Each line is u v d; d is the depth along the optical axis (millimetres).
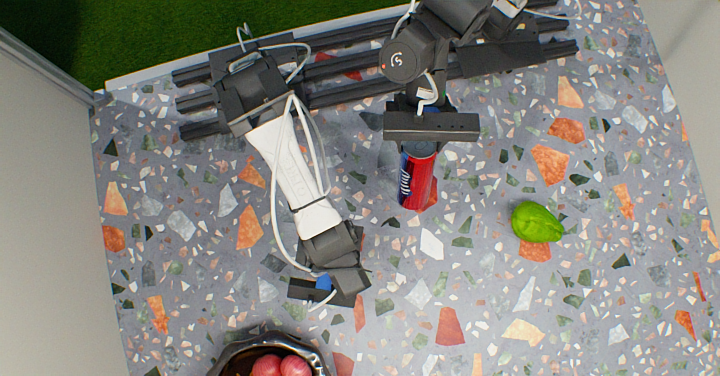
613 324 988
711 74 918
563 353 981
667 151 1046
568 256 1013
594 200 1031
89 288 918
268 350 944
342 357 988
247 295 1010
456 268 1013
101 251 1007
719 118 926
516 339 988
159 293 1011
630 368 972
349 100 1060
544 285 1004
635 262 1008
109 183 1050
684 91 1021
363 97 1061
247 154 1056
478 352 985
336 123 1064
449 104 697
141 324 1001
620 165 1042
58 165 901
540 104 1065
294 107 622
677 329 982
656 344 979
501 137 1054
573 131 1055
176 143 1062
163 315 1004
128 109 1077
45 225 813
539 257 1014
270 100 616
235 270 1018
